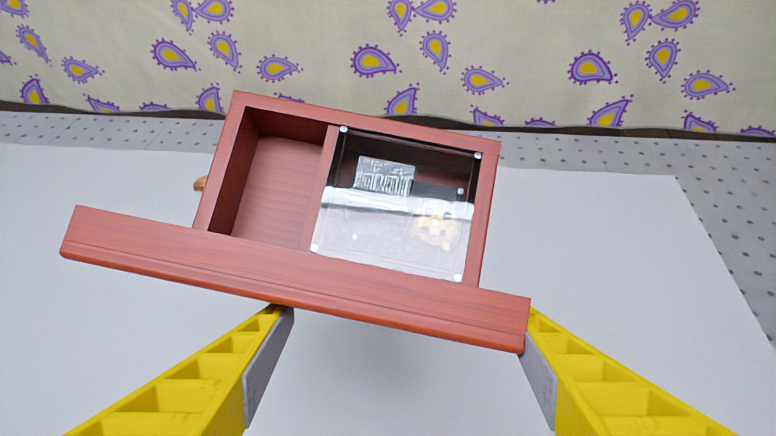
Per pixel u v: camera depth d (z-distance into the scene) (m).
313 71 0.678
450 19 0.613
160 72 0.698
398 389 0.383
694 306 0.439
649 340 0.413
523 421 0.362
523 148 0.640
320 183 0.238
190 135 0.680
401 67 0.667
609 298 0.448
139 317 0.441
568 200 0.556
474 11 0.595
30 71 0.720
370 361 0.402
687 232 0.512
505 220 0.532
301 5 0.624
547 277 0.468
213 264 0.142
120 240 0.143
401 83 0.681
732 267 0.475
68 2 0.634
